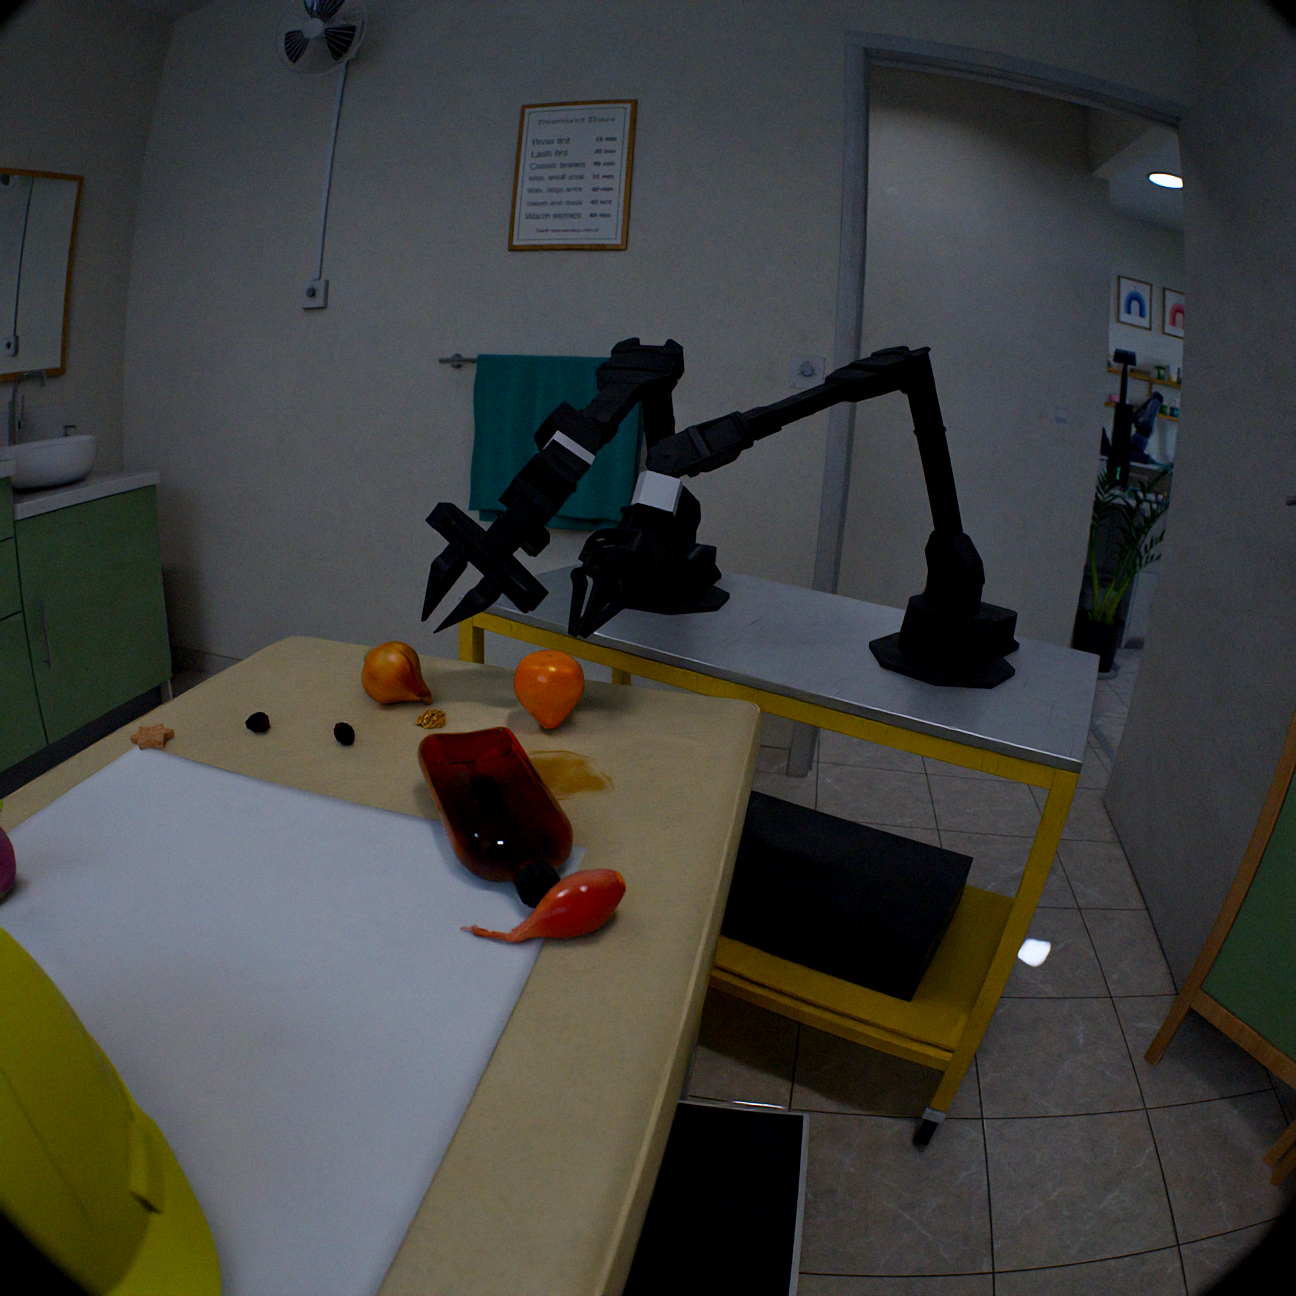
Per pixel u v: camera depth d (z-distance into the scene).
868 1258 0.798
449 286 2.094
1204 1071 1.032
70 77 1.622
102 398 2.322
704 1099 1.128
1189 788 1.490
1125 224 5.130
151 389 2.393
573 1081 0.401
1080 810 2.067
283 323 2.224
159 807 0.611
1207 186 1.403
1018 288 2.849
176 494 2.479
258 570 2.477
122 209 2.144
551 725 0.846
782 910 1.164
